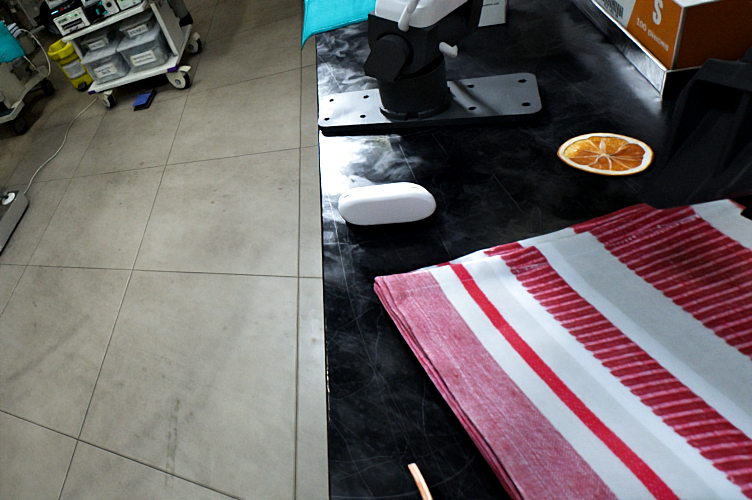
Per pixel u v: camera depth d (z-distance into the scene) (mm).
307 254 1311
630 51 403
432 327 320
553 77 438
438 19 386
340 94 570
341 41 674
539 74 448
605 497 224
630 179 337
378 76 463
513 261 323
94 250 1841
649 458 228
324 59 662
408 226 401
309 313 1177
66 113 3142
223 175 1771
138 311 1481
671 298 269
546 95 427
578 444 244
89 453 1205
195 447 1078
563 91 421
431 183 421
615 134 364
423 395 305
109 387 1324
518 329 299
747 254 266
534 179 374
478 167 408
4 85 3263
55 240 2042
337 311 378
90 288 1684
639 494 220
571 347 277
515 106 425
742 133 202
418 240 387
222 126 2028
